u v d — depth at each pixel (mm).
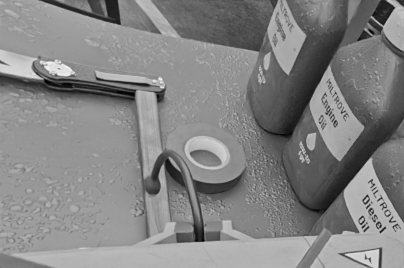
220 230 197
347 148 354
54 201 300
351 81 331
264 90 438
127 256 143
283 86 413
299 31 369
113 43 418
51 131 330
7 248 273
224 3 2059
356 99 328
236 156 397
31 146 316
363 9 484
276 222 400
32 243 280
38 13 394
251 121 464
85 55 391
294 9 369
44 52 371
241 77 500
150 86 390
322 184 396
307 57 384
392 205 292
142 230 321
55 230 290
